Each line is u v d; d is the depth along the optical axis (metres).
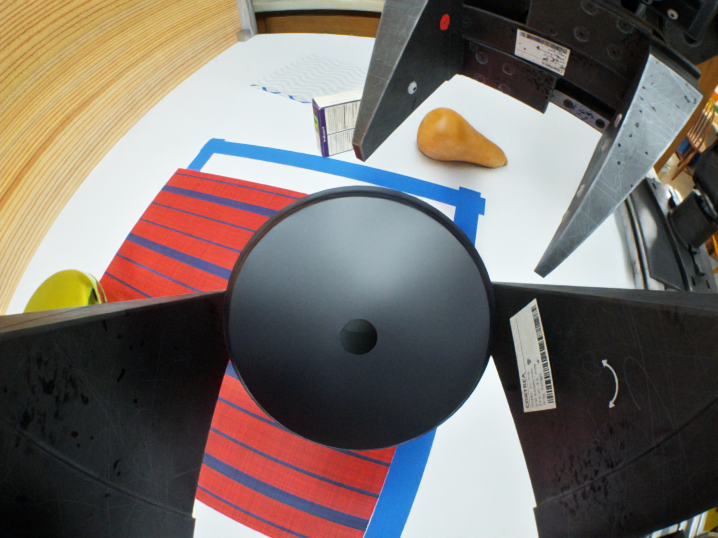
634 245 0.287
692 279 0.218
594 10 0.063
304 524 0.178
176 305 0.063
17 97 0.182
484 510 0.181
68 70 0.248
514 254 0.294
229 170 0.353
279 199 0.324
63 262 0.291
